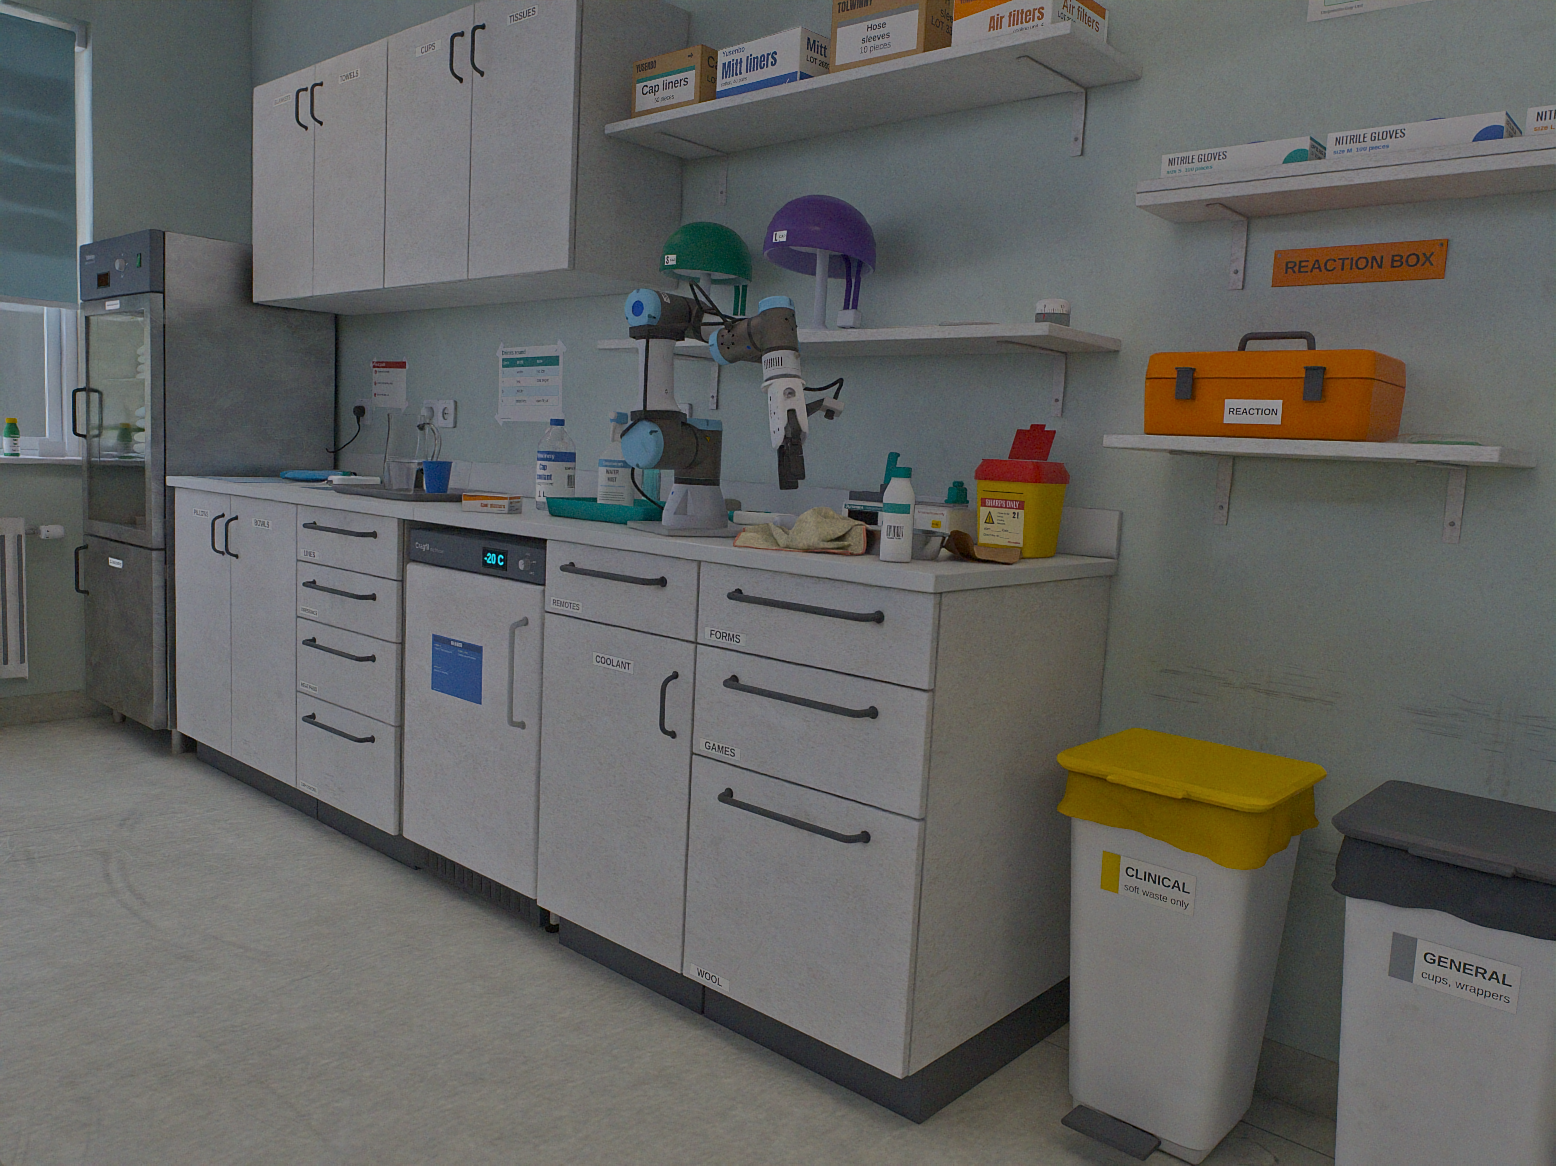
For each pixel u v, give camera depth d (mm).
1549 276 1685
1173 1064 1787
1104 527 2148
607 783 2257
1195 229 2027
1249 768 1821
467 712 2580
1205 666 2056
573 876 2343
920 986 1824
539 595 2386
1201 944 1737
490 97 2792
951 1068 1931
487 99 2801
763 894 1995
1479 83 1730
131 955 2324
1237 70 1964
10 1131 1728
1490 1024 1486
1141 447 1831
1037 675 1991
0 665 3887
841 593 1847
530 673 2418
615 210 2712
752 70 2384
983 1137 1850
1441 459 1552
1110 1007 1850
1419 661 1827
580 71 2599
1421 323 1800
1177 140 2039
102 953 2326
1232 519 2011
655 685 2150
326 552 2951
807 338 2270
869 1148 1806
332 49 3944
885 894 1820
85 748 3764
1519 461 1607
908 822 1783
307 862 2878
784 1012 1976
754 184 2703
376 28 3752
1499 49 1710
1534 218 1693
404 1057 2000
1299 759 1957
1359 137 1715
